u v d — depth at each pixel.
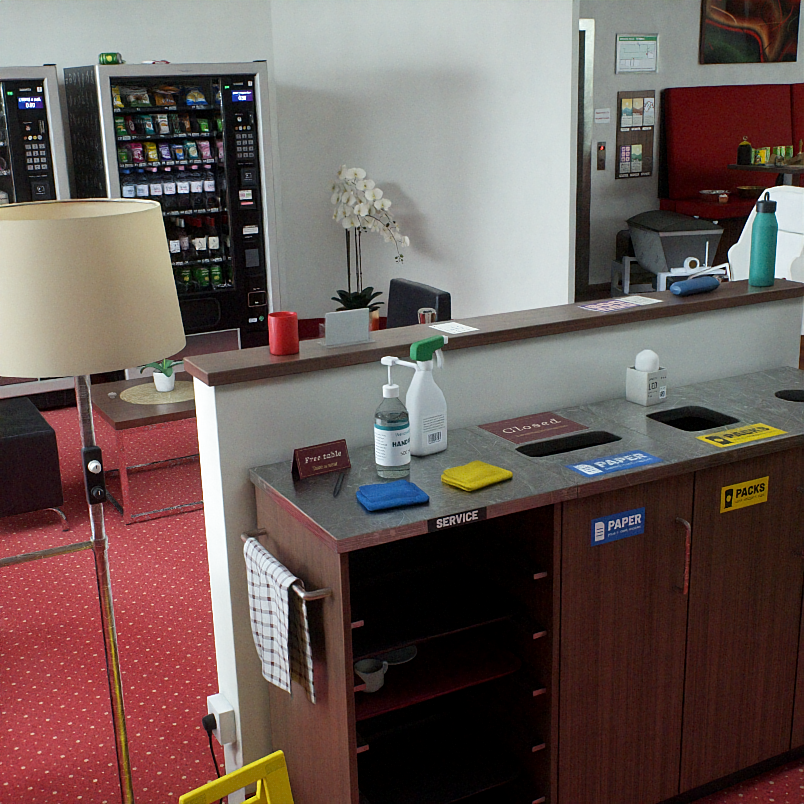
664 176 9.133
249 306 6.559
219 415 2.339
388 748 2.631
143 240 1.858
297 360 2.379
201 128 6.374
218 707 2.566
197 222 6.477
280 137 7.401
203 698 3.252
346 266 7.697
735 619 2.574
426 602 2.462
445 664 2.467
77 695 3.286
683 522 2.387
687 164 9.043
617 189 8.994
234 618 2.471
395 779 2.514
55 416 6.081
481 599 2.469
